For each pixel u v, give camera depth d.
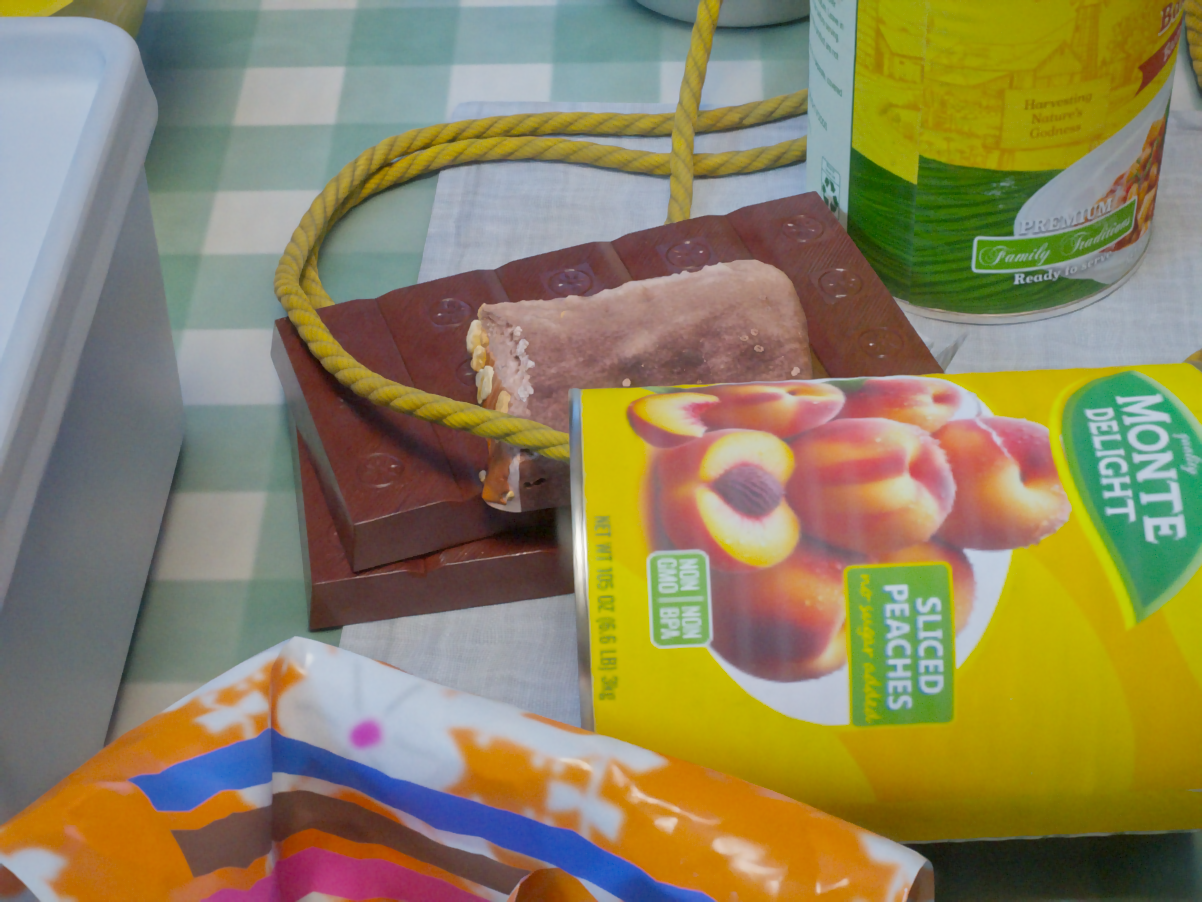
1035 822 0.376
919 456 0.367
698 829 0.329
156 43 0.601
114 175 0.407
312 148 0.566
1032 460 0.366
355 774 0.349
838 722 0.360
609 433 0.373
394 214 0.545
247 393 0.502
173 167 0.562
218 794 0.328
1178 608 0.357
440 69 0.588
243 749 0.335
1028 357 0.500
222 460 0.487
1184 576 0.358
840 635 0.358
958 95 0.472
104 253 0.399
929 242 0.497
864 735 0.361
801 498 0.363
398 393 0.443
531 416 0.436
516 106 0.574
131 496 0.436
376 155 0.546
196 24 0.607
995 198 0.486
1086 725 0.361
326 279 0.529
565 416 0.435
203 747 0.332
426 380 0.469
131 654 0.448
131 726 0.435
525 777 0.338
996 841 0.409
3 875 0.327
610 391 0.389
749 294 0.459
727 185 0.547
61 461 0.388
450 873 0.354
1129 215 0.503
